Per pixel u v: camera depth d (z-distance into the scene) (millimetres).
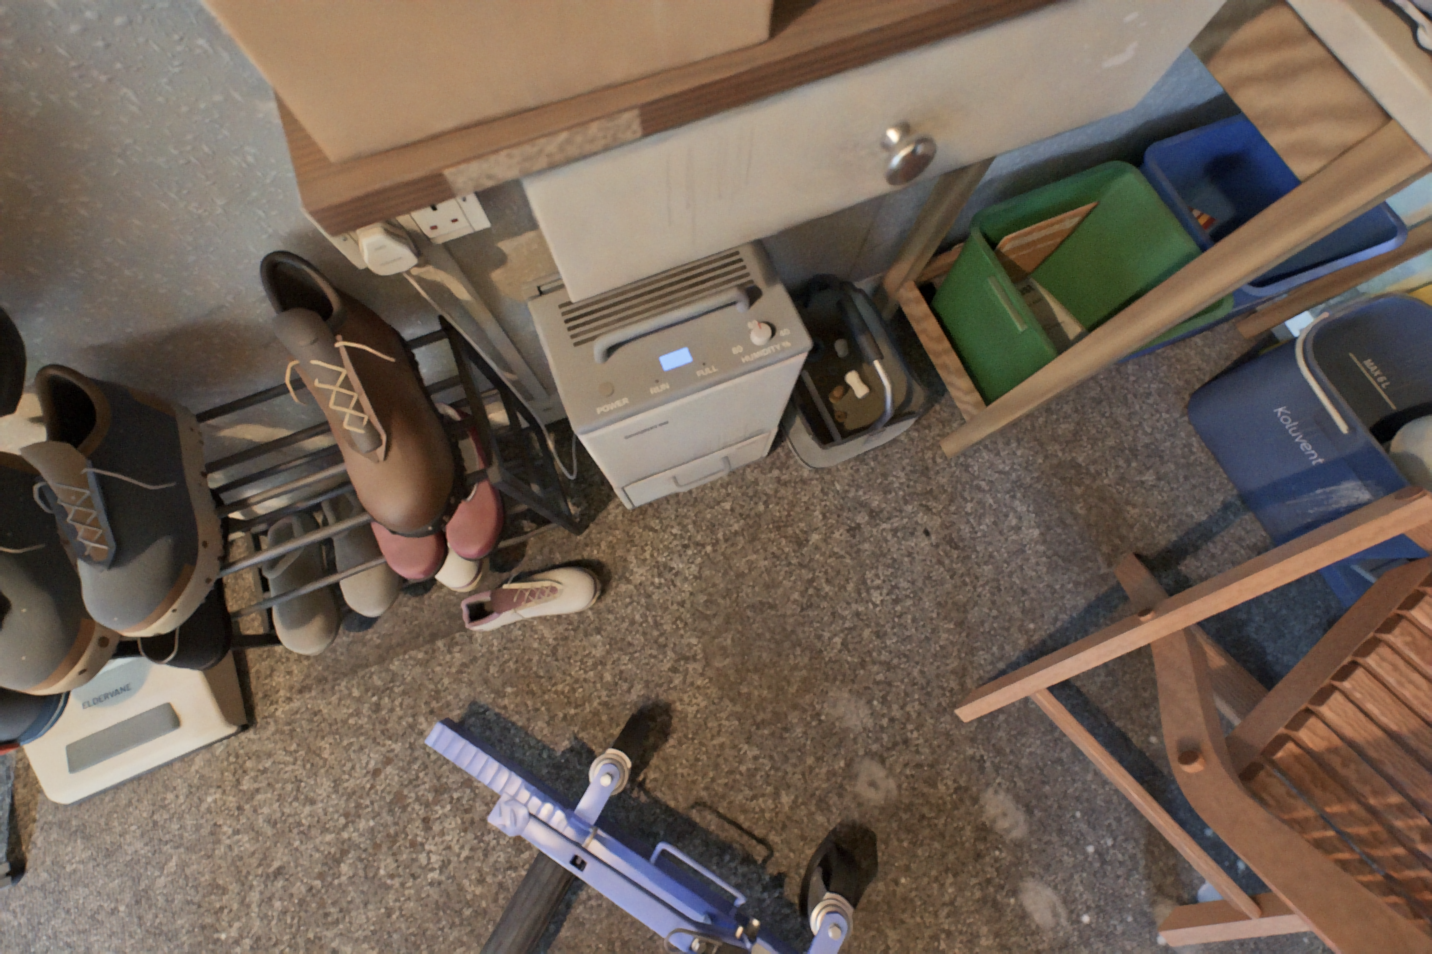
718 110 249
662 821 917
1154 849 900
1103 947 866
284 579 877
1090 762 933
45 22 331
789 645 986
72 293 493
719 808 921
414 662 985
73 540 514
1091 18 291
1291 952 862
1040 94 334
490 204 575
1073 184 877
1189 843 809
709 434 775
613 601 1009
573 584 943
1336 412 831
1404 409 932
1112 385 1108
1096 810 915
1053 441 1079
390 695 971
